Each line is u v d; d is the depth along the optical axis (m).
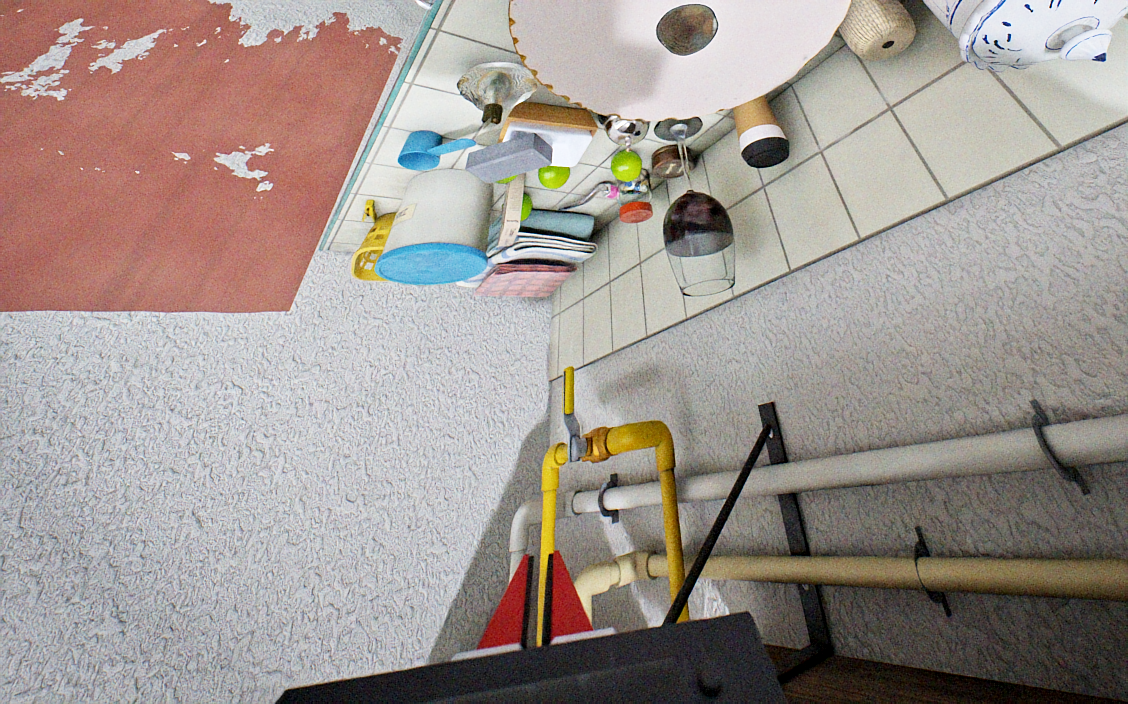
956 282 0.408
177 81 0.873
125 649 0.497
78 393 0.586
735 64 0.530
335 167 0.929
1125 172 0.345
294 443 0.659
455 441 0.758
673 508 0.514
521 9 0.424
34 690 0.458
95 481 0.552
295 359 0.716
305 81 1.009
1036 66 0.407
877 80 0.533
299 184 0.874
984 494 0.345
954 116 0.449
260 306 0.733
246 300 0.728
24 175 0.683
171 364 0.644
